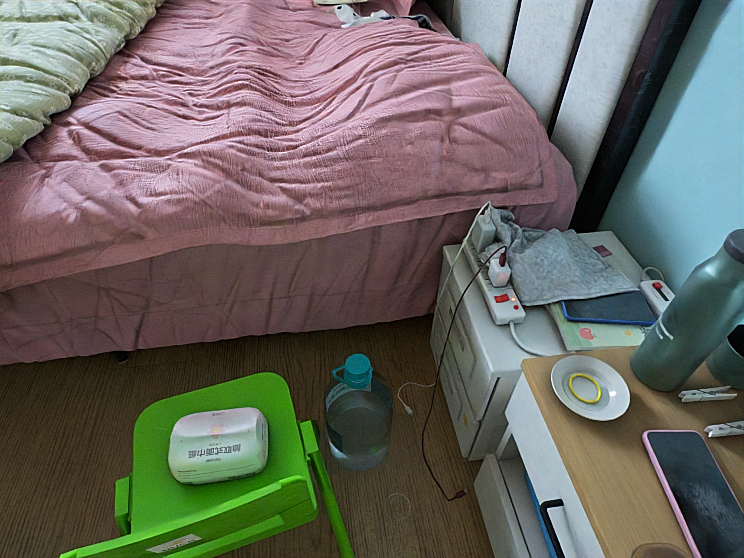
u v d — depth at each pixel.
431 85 1.010
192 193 0.878
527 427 0.668
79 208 0.854
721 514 0.500
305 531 0.963
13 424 1.127
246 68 1.232
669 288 0.920
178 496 0.740
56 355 1.088
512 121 0.953
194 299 1.032
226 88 1.154
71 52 1.190
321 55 1.352
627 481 0.534
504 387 0.821
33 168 0.921
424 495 1.018
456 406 1.011
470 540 0.954
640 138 0.960
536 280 0.872
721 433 0.567
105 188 0.879
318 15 1.638
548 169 0.965
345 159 0.922
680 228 0.877
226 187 0.889
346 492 1.020
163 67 1.354
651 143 0.931
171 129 1.040
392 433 1.120
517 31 1.299
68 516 0.979
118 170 0.924
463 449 1.014
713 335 0.527
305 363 1.263
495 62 1.455
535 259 0.874
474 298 0.894
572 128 1.078
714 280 0.496
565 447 0.562
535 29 1.194
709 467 0.536
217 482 0.756
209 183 0.888
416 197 0.925
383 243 0.985
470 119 0.957
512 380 0.807
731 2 0.731
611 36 0.912
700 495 0.513
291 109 1.129
